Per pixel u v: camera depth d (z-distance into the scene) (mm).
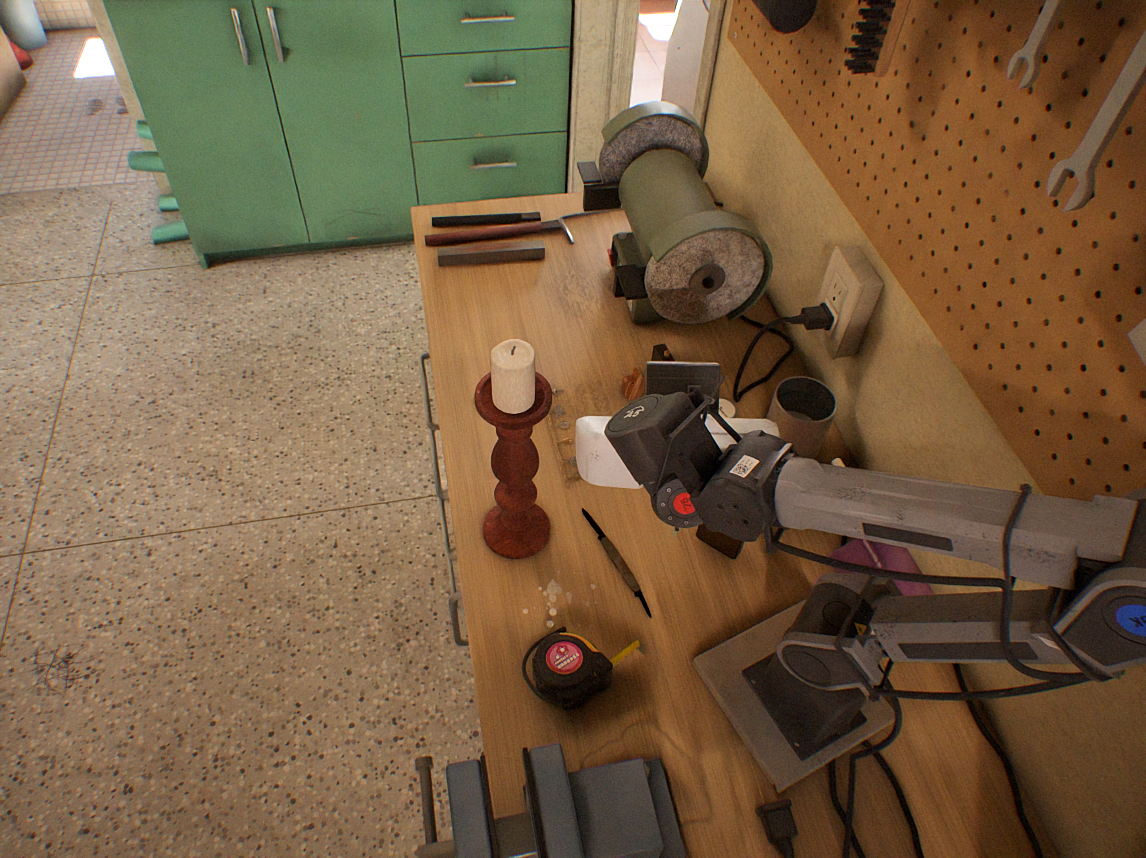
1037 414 672
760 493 620
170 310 2416
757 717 798
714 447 692
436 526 1976
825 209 1020
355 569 1892
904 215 820
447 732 1662
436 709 1691
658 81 3419
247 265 2560
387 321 2423
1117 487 599
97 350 2300
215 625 1787
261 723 1656
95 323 2369
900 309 888
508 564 911
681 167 1118
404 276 2556
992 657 586
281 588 1852
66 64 3330
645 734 797
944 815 758
